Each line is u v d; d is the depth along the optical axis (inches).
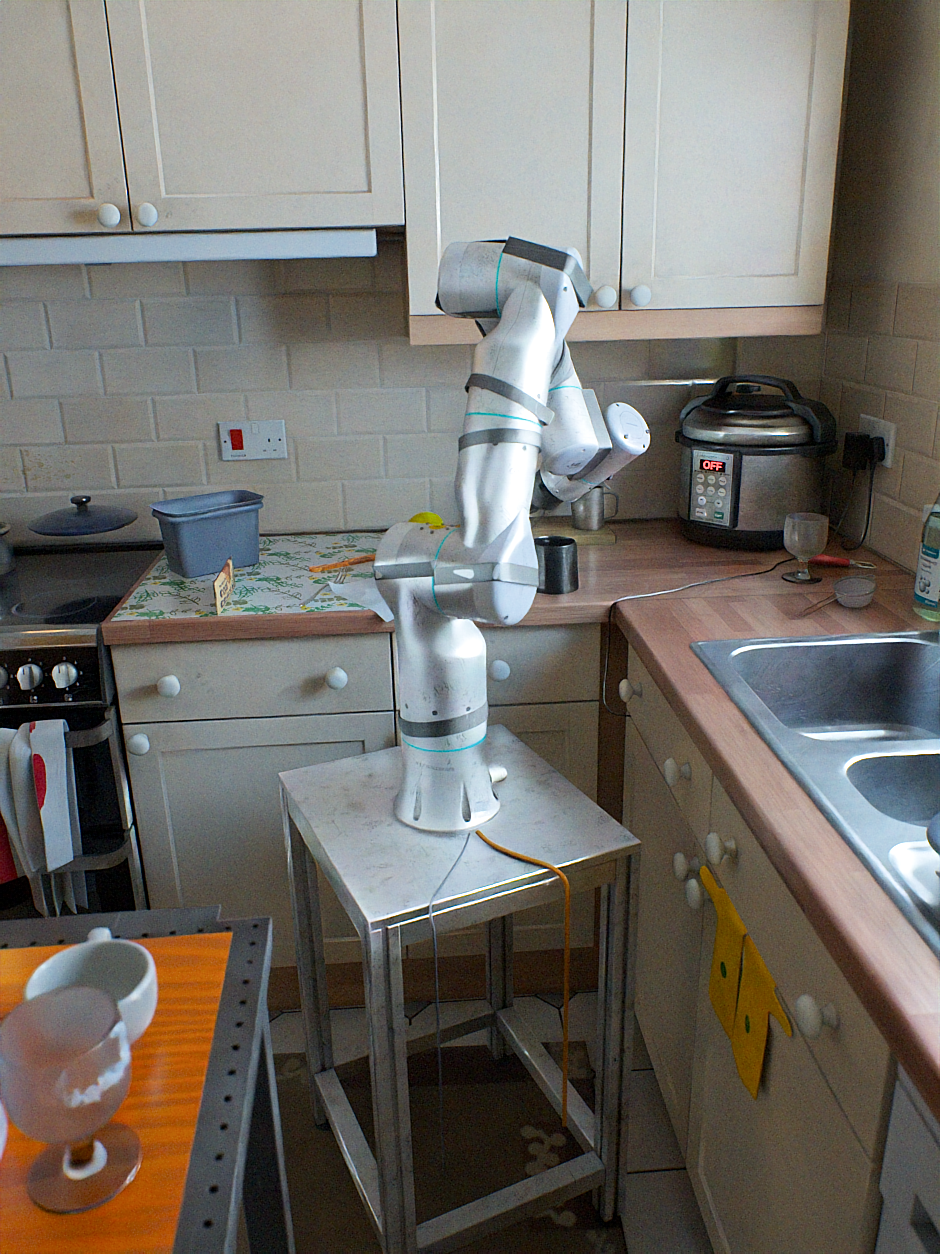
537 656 71.65
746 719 51.11
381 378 86.29
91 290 82.22
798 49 69.05
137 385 84.97
